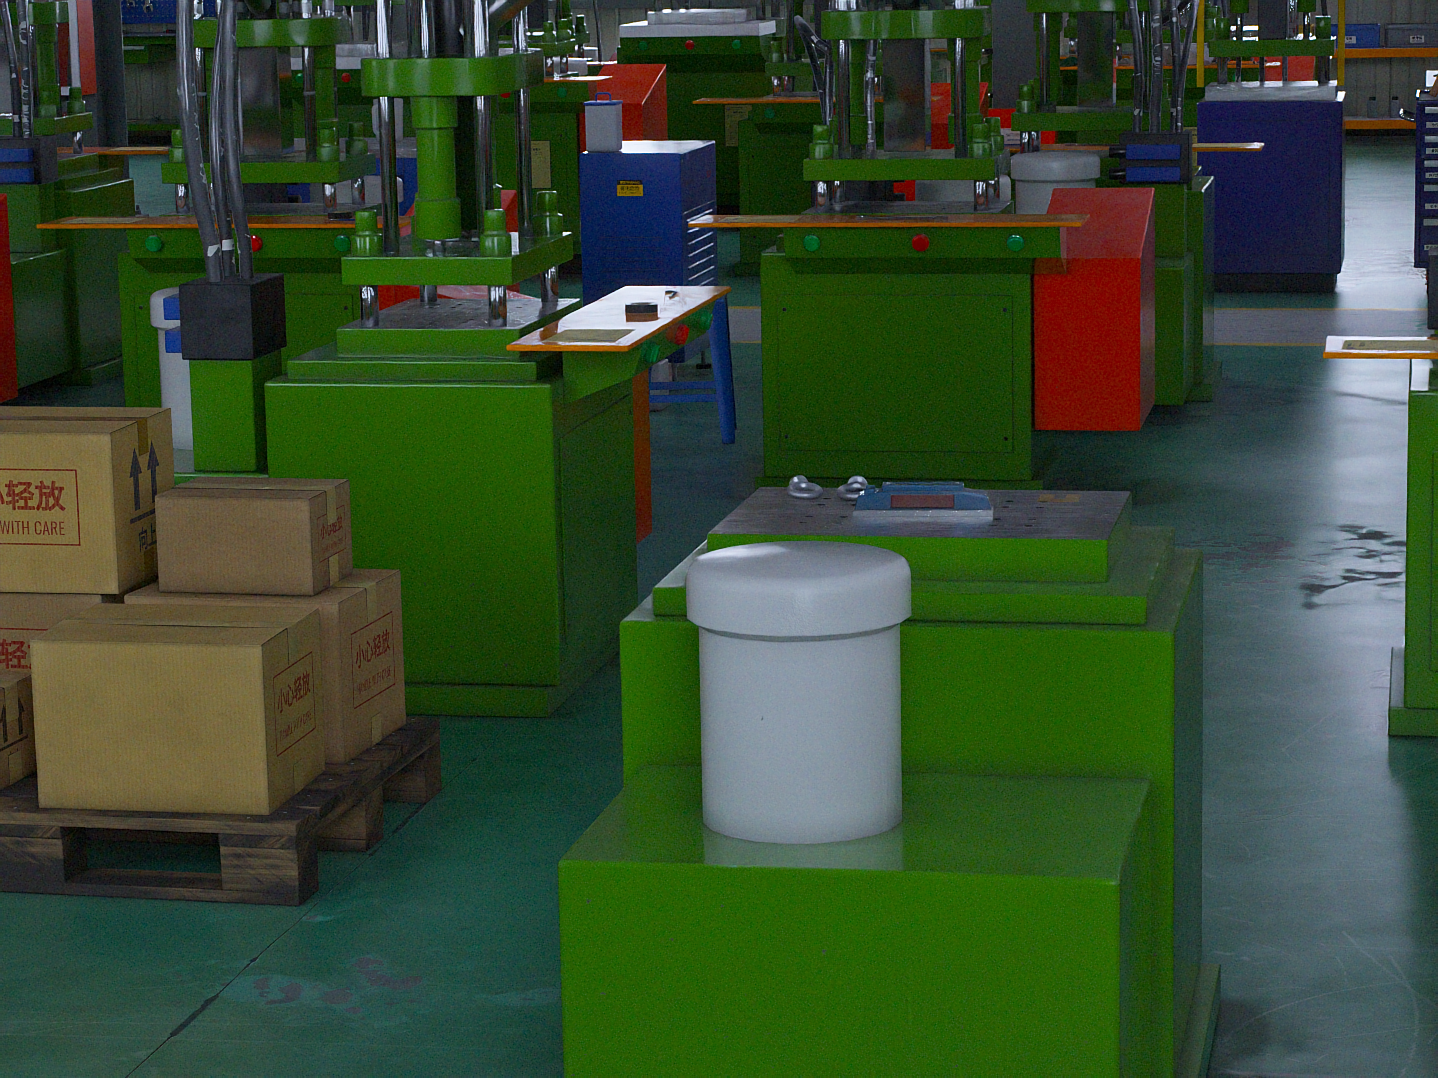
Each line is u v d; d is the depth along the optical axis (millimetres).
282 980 5572
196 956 5710
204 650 5985
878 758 4447
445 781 6818
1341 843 6245
